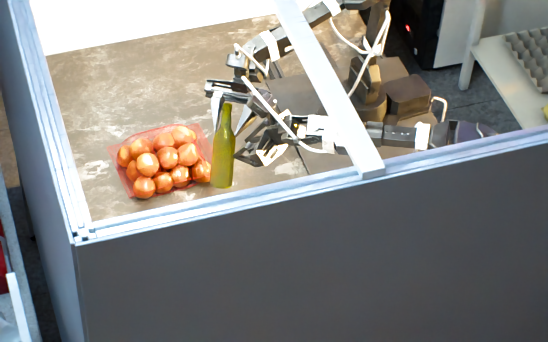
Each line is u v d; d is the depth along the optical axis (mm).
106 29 3096
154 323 1663
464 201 1691
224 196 1553
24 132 2108
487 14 4026
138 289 1591
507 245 1820
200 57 3112
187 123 2937
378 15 2676
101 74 3050
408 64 4206
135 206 2739
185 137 2767
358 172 1589
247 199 1553
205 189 2786
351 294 1774
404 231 1696
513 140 1661
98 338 1646
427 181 1625
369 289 1780
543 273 1925
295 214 1582
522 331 2053
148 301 1619
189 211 1541
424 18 3968
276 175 2828
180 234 1533
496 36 4004
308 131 2314
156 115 2952
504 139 1654
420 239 1725
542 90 3777
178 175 2743
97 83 3025
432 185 1636
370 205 1622
